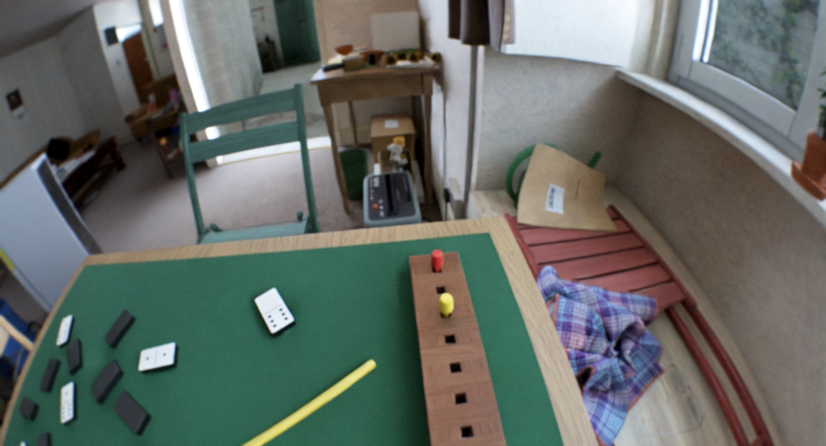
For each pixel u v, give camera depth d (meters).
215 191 1.896
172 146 2.887
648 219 0.740
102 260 0.343
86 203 2.107
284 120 2.908
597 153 0.704
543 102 0.712
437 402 0.186
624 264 0.550
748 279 0.372
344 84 1.156
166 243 1.483
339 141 2.232
